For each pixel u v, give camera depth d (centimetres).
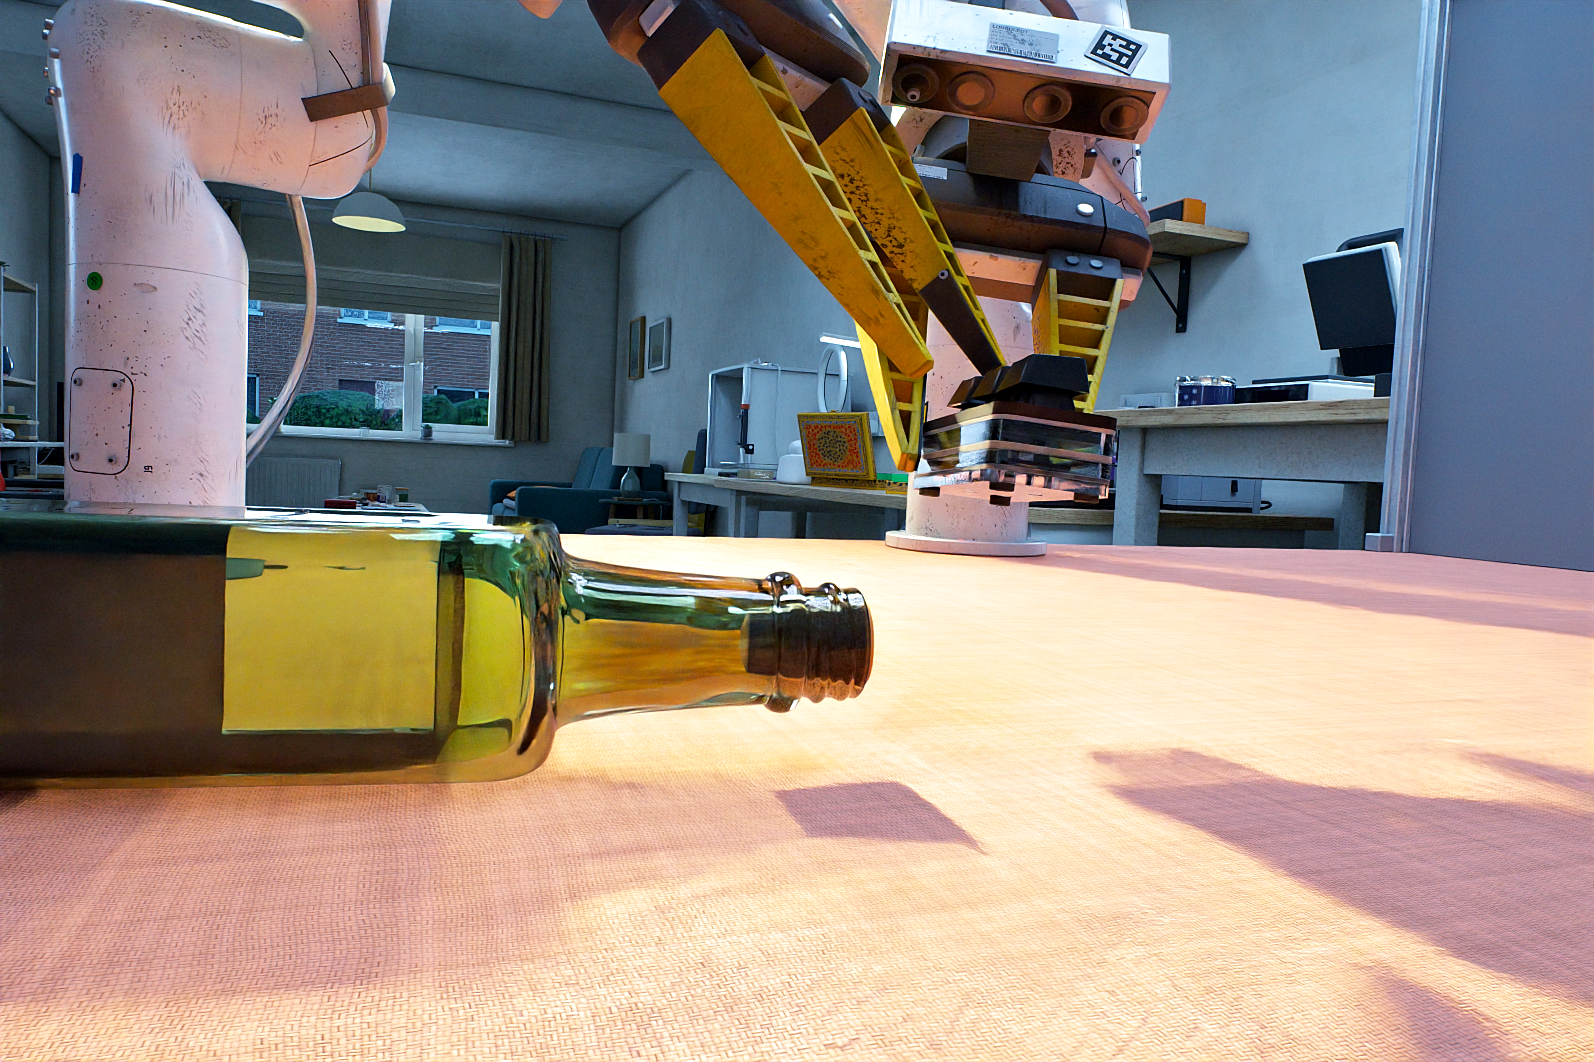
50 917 13.2
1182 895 15.6
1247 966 13.4
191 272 60.9
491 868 15.4
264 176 65.5
